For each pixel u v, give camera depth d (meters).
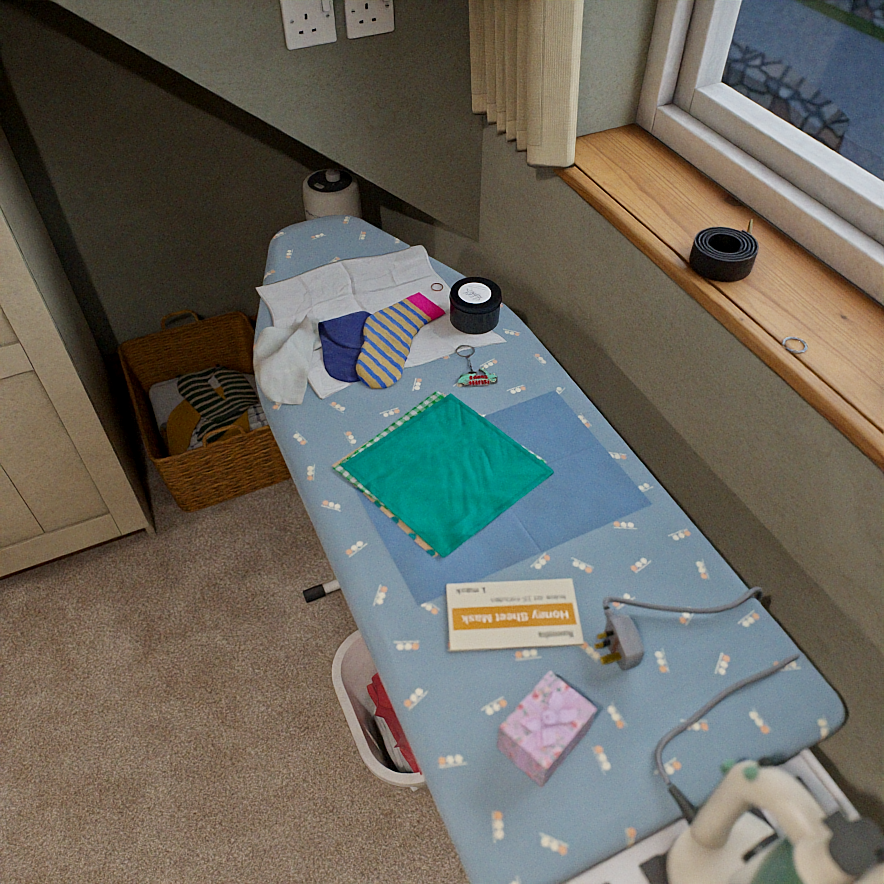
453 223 1.688
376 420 1.114
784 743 0.808
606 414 1.471
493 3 1.228
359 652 1.633
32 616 1.918
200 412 2.184
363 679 1.672
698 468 1.252
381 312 1.260
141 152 1.994
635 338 1.298
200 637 1.879
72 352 1.634
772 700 0.837
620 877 0.740
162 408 2.204
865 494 0.948
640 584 0.933
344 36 1.321
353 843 1.574
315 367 1.187
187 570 2.005
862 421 0.902
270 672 1.819
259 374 1.158
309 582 1.980
